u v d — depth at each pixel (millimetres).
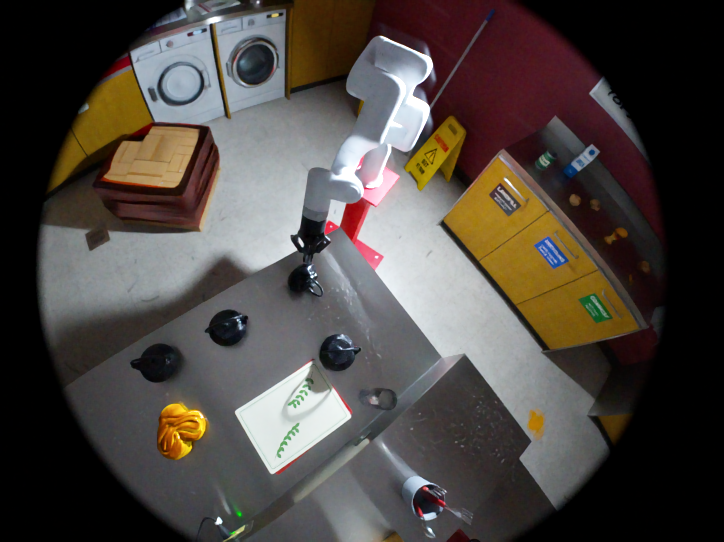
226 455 744
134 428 714
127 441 695
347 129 2634
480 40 1807
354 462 679
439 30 1998
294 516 603
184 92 1971
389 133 936
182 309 1720
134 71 1663
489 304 2182
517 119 1933
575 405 1984
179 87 1911
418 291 2102
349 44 2521
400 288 2083
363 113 655
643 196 1465
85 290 1622
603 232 1466
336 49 2488
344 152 772
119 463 661
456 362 837
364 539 608
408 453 711
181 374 803
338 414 841
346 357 860
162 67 1713
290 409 821
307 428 809
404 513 649
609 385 2036
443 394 791
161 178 1546
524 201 1631
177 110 2067
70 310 1550
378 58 650
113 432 693
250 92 2367
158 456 701
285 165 2320
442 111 2416
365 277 1051
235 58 1973
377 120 648
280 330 915
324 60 2522
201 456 728
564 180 1567
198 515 661
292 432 797
